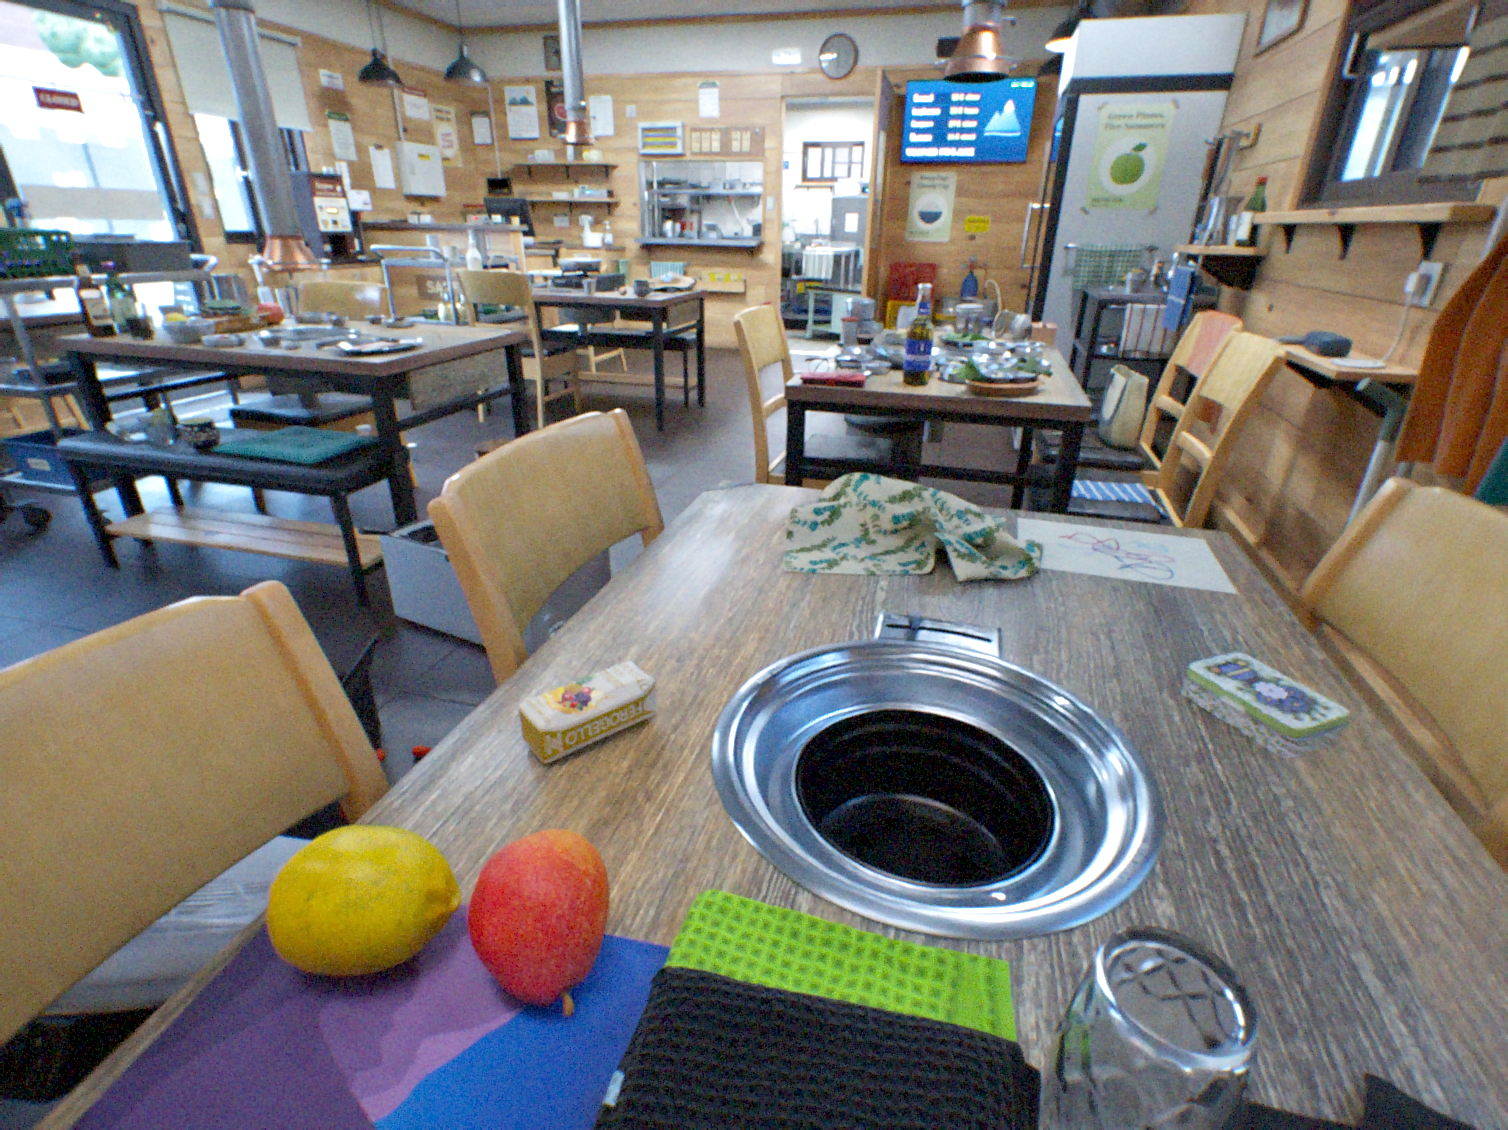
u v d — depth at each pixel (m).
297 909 0.371
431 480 3.376
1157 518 1.936
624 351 6.801
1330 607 0.894
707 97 6.231
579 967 0.377
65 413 4.033
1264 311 2.450
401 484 2.249
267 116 2.271
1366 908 0.455
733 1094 0.322
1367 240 1.861
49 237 2.447
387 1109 0.342
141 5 4.157
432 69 6.294
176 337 2.292
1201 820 0.520
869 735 0.687
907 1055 0.338
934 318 6.072
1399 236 1.722
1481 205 1.417
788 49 5.943
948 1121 0.313
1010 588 0.848
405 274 5.511
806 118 10.184
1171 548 0.962
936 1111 0.317
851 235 10.002
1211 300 2.933
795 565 0.893
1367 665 1.619
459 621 2.056
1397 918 0.449
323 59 5.294
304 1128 0.334
